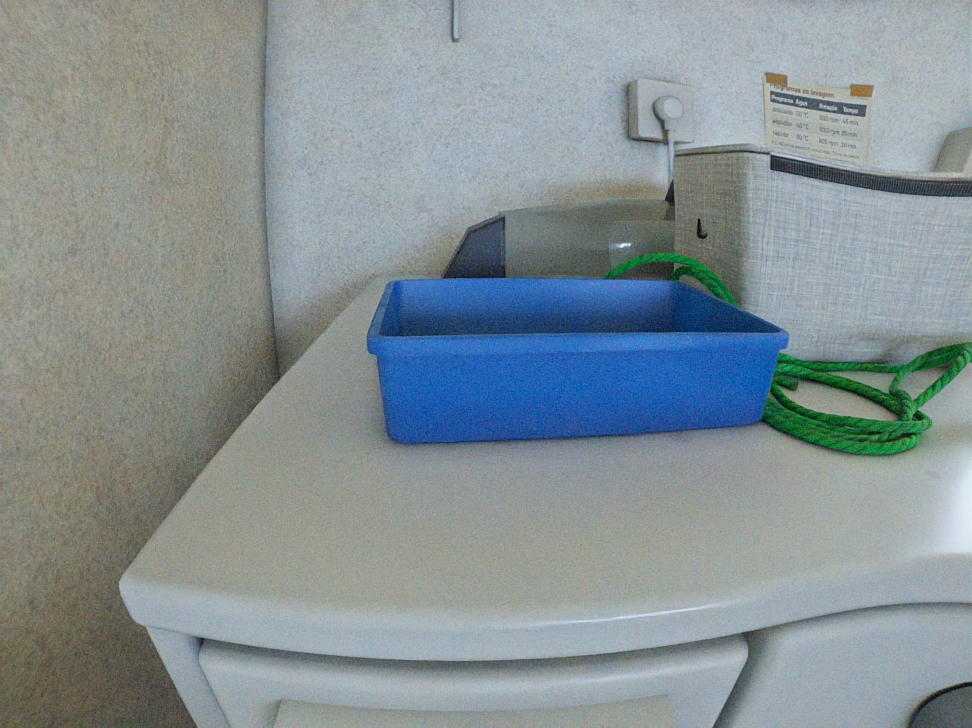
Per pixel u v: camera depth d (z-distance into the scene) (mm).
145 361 411
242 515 178
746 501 182
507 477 206
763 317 312
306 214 703
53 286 282
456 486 200
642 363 223
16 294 249
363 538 169
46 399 278
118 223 354
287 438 237
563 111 657
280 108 650
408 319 342
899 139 644
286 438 237
